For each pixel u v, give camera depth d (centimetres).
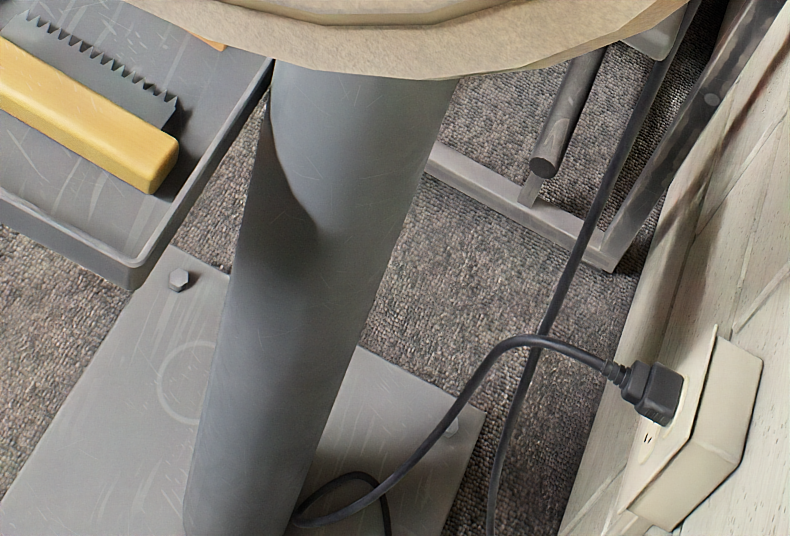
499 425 119.2
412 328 121.6
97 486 102.9
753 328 79.7
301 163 62.0
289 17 20.9
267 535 99.7
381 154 60.7
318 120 59.1
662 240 129.4
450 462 114.3
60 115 58.4
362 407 114.3
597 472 108.8
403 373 117.5
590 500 106.9
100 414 106.1
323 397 82.6
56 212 57.6
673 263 117.3
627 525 83.3
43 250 113.4
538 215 129.9
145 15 65.1
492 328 124.6
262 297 72.0
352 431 112.7
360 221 65.1
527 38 19.5
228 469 89.2
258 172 66.5
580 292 130.4
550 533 115.0
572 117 127.8
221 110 63.5
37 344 108.7
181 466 106.0
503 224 131.7
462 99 138.9
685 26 54.0
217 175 123.5
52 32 62.7
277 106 61.7
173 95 63.0
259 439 84.5
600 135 142.8
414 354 120.2
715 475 70.7
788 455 62.6
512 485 116.3
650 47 36.4
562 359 125.3
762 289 81.4
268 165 64.9
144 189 59.1
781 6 101.2
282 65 59.9
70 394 106.2
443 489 112.7
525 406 121.2
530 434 119.7
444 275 126.0
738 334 84.4
